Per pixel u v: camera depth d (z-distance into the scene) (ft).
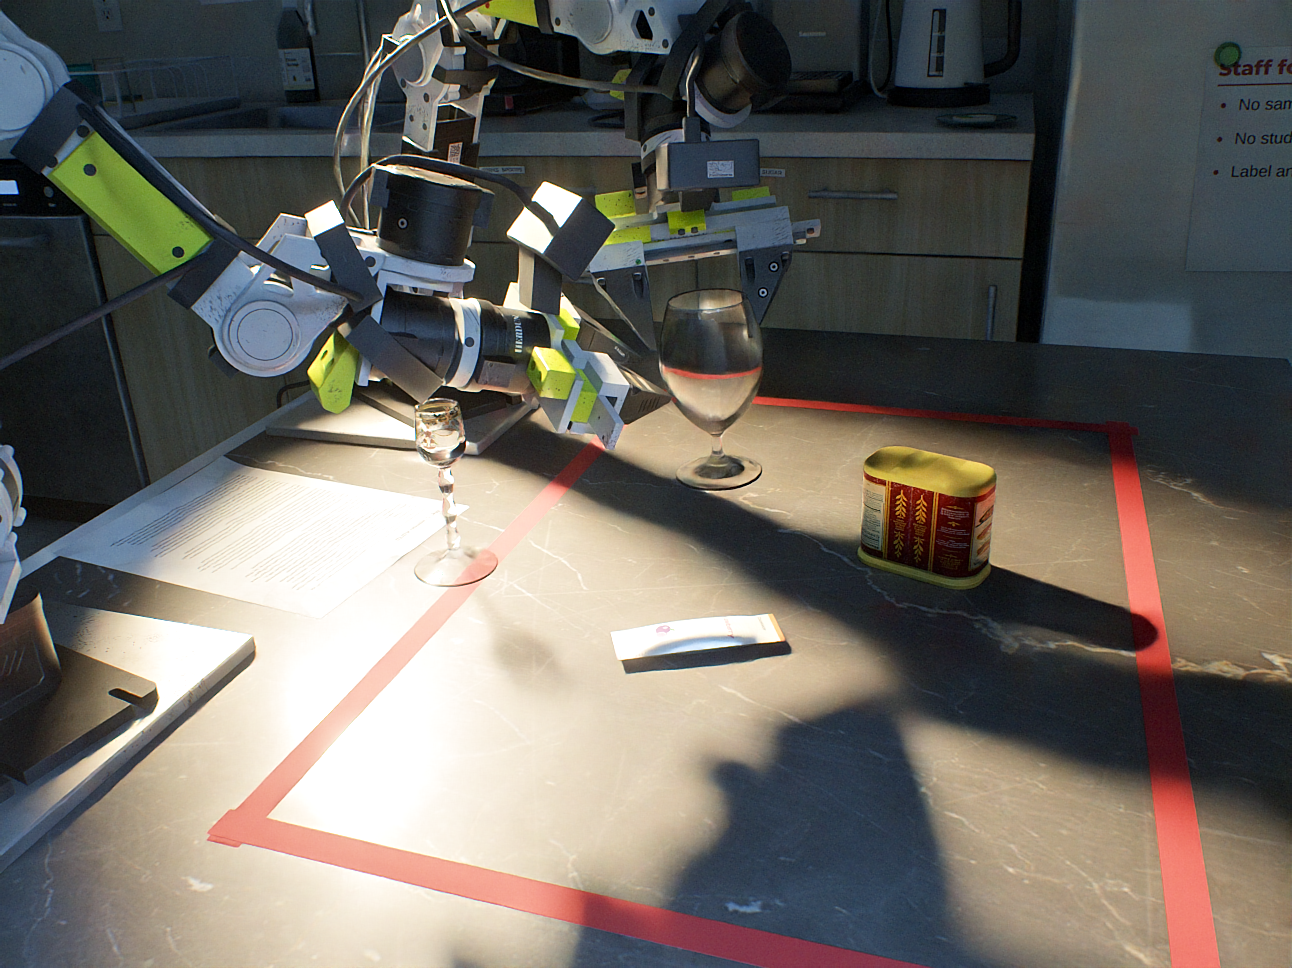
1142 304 4.970
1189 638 2.541
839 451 3.608
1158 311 4.961
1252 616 2.613
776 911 1.856
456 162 3.647
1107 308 5.022
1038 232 7.072
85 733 2.258
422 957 1.795
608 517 3.238
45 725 2.285
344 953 1.808
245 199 6.844
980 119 5.586
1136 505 3.168
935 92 6.354
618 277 2.843
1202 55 4.505
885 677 2.456
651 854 1.990
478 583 2.913
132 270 7.320
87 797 2.185
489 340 2.400
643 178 2.912
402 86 3.501
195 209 1.873
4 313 7.736
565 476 3.513
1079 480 3.336
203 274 2.106
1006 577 2.831
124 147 1.877
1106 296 5.003
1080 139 4.773
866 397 4.047
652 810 2.096
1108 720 2.281
